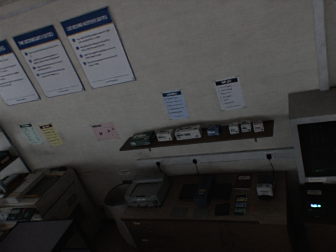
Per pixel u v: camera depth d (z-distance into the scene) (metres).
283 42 2.160
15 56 2.993
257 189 2.444
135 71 2.664
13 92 3.264
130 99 2.842
